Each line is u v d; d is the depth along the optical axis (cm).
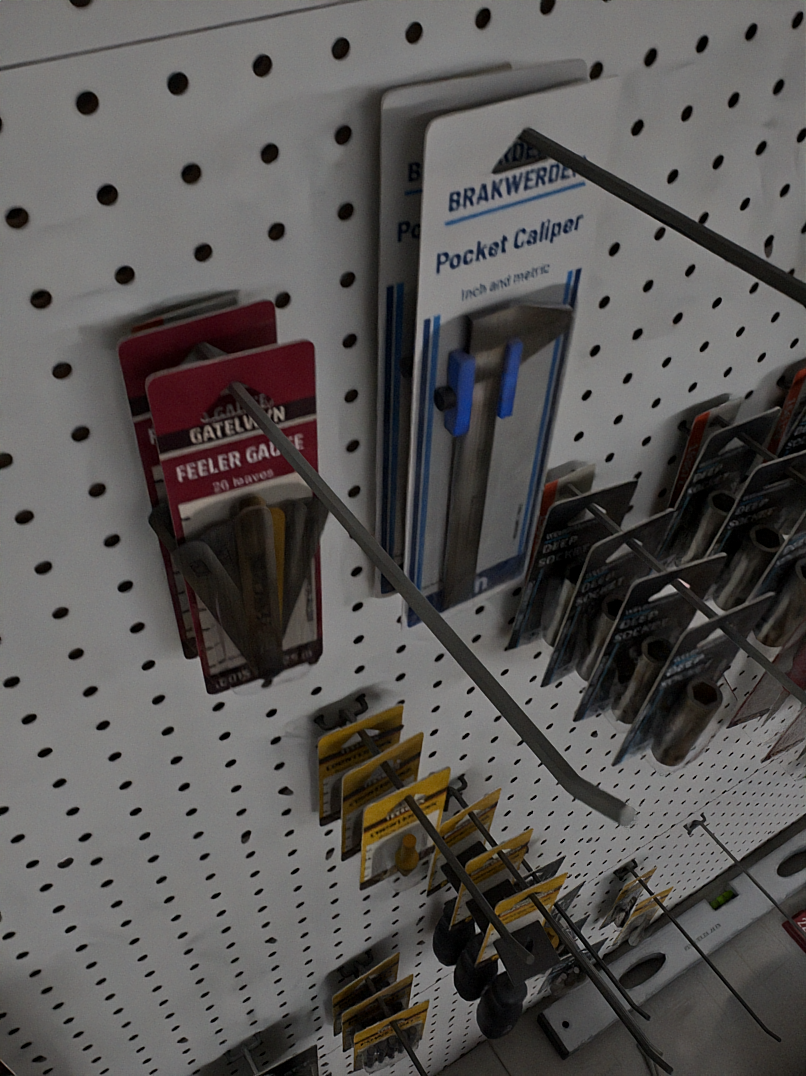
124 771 45.0
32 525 33.2
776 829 138.3
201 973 63.5
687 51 35.9
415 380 33.3
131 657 40.3
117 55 25.2
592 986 123.9
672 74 36.2
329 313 34.5
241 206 29.9
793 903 134.1
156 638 40.4
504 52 31.6
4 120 24.7
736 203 43.1
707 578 44.7
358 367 36.9
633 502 55.2
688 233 24.5
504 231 30.9
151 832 49.5
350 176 31.4
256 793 52.8
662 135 37.9
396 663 52.2
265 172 29.6
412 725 57.7
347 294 34.4
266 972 69.4
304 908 66.0
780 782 120.8
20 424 30.5
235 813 52.9
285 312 33.4
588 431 48.1
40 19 23.7
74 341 29.7
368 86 29.7
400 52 29.5
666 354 47.6
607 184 26.3
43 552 34.2
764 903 131.7
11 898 46.5
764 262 23.1
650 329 45.6
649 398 49.3
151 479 32.5
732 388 53.2
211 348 31.3
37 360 29.4
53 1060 59.8
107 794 45.4
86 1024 59.2
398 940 80.5
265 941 67.1
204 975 64.0
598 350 45.3
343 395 37.4
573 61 30.0
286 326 33.8
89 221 27.6
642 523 44.8
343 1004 77.3
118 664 40.1
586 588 46.8
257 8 26.4
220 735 47.4
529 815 80.1
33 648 36.9
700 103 37.9
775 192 44.2
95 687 41.0
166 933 57.4
